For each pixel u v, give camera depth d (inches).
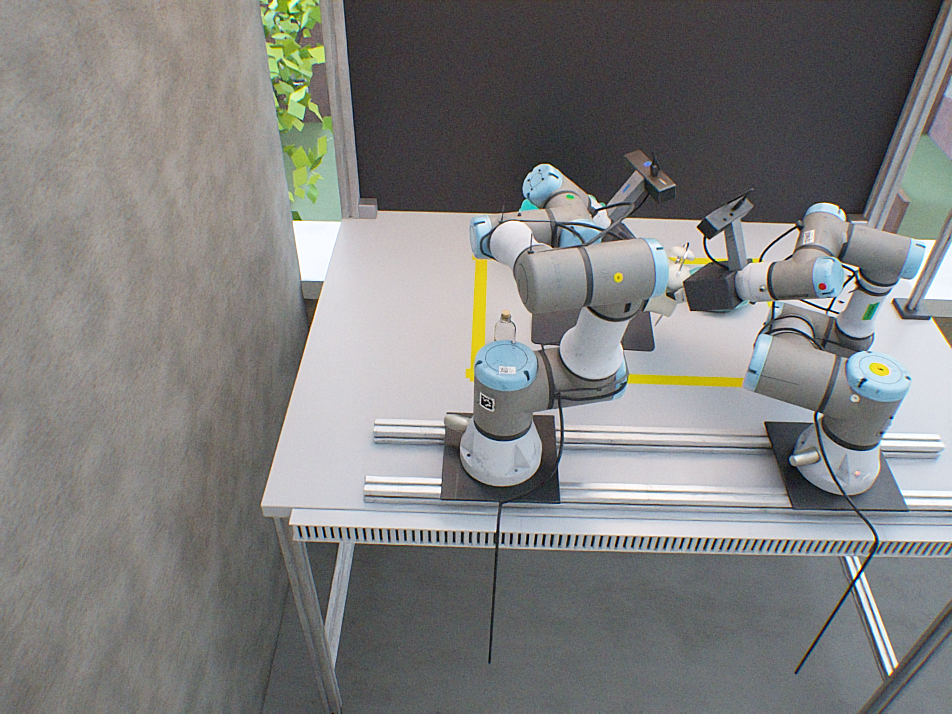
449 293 63.30
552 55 62.47
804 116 65.18
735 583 79.96
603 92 64.41
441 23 61.01
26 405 31.56
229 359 58.15
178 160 47.03
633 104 65.03
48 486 33.37
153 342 44.24
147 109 42.31
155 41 42.93
